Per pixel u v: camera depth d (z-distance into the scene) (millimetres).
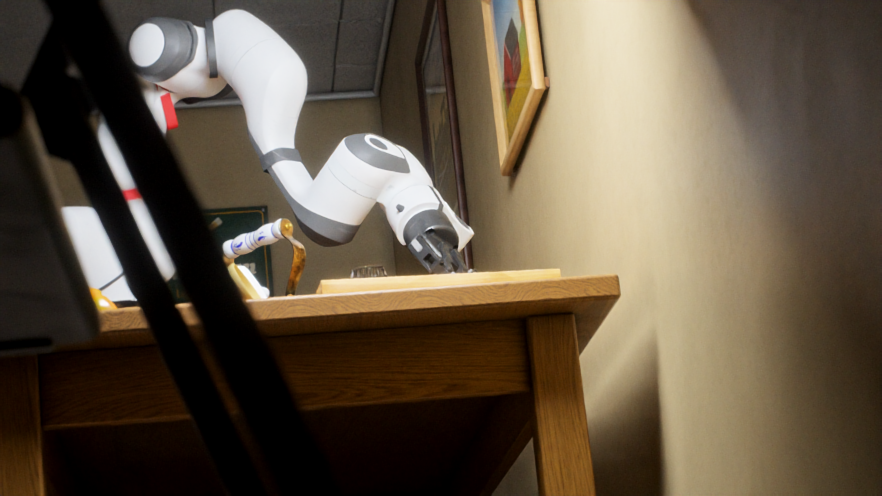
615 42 2466
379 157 2925
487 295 2318
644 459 2462
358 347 2352
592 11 2595
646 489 2462
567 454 2324
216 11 5085
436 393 2345
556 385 2347
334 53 5440
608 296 2333
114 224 1087
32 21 5028
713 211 2045
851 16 1575
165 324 1073
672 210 2225
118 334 2266
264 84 3016
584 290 2332
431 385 2347
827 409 1707
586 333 2492
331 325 2322
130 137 716
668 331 2285
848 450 1657
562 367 2354
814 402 1743
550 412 2336
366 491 3500
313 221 2952
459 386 2350
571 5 2736
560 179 2912
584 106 2692
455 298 2313
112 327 2263
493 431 2886
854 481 1647
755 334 1918
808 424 1765
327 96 5710
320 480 686
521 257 3325
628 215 2459
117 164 3131
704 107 2053
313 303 2295
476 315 2346
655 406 2380
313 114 5711
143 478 3159
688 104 2119
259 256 5565
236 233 5578
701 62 2053
